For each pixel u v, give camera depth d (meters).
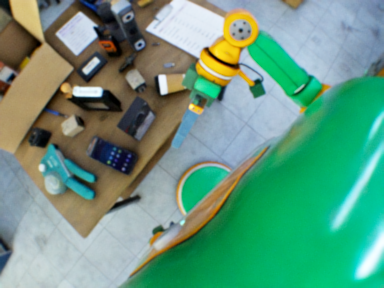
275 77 0.299
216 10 0.736
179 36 0.722
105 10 0.577
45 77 0.605
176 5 0.745
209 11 0.733
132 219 1.365
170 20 0.735
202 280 0.070
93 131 0.692
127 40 0.700
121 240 1.348
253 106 1.428
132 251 1.333
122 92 0.706
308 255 0.054
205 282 0.068
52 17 1.675
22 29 0.653
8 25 0.583
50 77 0.620
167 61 0.713
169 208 1.363
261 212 0.073
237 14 0.245
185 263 0.086
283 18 1.523
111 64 0.725
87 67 0.713
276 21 1.521
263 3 1.554
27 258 1.356
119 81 0.713
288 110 1.410
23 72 0.536
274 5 1.547
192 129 1.428
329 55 1.455
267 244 0.064
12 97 0.546
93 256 1.340
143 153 0.672
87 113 0.703
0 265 1.264
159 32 0.729
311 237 0.055
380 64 0.109
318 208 0.058
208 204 0.166
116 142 0.682
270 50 0.272
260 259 0.062
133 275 0.112
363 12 1.510
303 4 1.540
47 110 0.706
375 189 0.052
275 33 1.504
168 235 0.157
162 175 1.396
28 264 1.348
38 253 1.359
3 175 1.469
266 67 0.291
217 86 0.314
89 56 0.738
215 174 1.199
